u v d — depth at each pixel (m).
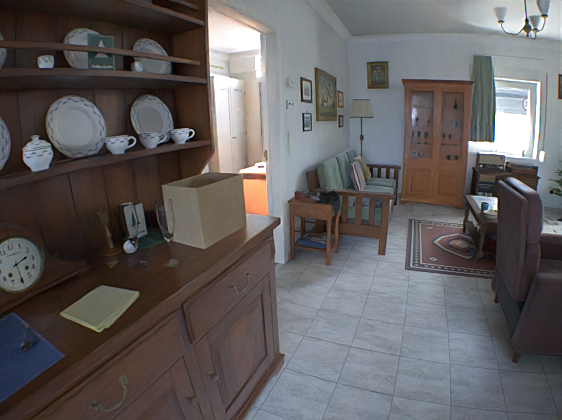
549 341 1.103
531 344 1.155
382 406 1.190
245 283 1.068
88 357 0.475
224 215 1.058
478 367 1.304
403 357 1.490
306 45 2.767
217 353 0.957
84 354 0.475
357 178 3.480
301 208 2.609
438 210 4.026
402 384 1.303
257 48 5.022
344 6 3.001
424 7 2.791
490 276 2.175
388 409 1.167
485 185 4.002
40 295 0.662
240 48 4.942
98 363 0.523
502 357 1.326
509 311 1.452
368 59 4.381
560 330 1.069
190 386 0.818
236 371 1.084
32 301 0.629
